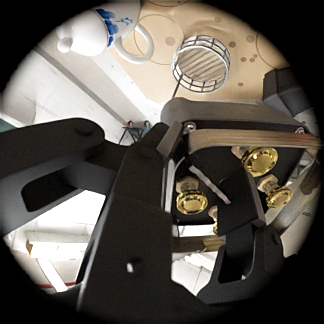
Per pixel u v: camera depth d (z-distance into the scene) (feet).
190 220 0.506
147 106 1.239
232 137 0.222
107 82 5.799
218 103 0.381
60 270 6.773
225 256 0.188
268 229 0.164
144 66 0.835
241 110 0.334
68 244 6.058
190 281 13.336
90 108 6.959
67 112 6.136
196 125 0.302
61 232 6.687
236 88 0.749
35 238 5.193
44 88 5.211
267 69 0.573
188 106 0.346
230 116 0.292
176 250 0.394
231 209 0.228
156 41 0.655
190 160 0.198
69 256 6.217
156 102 1.137
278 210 1.093
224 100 0.870
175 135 0.214
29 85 4.751
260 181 0.395
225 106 0.358
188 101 0.388
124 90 1.133
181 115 0.307
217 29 0.506
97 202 8.127
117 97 6.642
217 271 0.172
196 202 0.336
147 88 1.017
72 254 6.330
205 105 0.358
